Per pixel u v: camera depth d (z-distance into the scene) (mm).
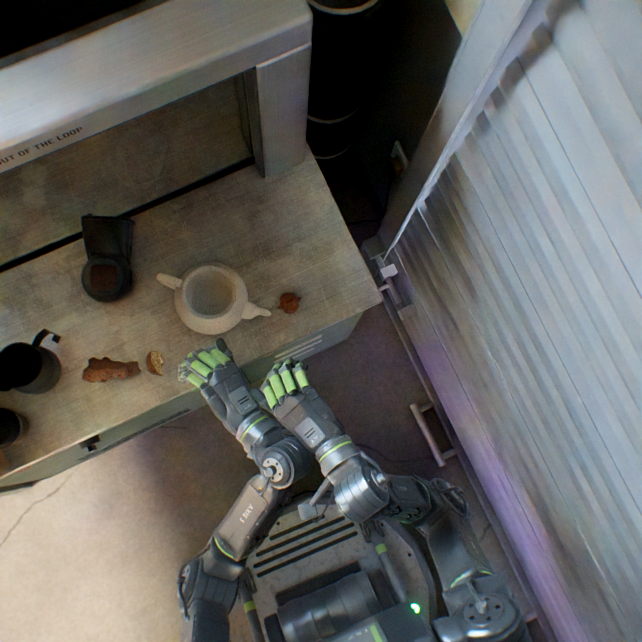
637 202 934
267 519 1328
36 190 1527
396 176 1879
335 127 1848
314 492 2162
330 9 1339
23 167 1532
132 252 1518
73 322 1496
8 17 1619
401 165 1852
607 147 945
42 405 1474
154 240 1523
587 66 901
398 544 2002
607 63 875
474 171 1329
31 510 2224
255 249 1528
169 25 1010
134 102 1021
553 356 1340
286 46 1062
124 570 2212
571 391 1334
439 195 1540
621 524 1391
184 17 1013
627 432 1210
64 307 1500
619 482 1315
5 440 1358
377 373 2308
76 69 998
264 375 2120
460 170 1374
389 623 1239
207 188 1540
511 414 1679
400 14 1492
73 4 1668
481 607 1152
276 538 1991
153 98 1033
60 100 992
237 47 1012
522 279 1335
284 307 1485
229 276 1440
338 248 1534
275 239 1532
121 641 2188
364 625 1285
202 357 1334
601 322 1125
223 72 1051
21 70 995
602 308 1107
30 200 1524
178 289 1443
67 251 1514
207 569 1374
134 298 1507
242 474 2257
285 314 1513
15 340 1488
